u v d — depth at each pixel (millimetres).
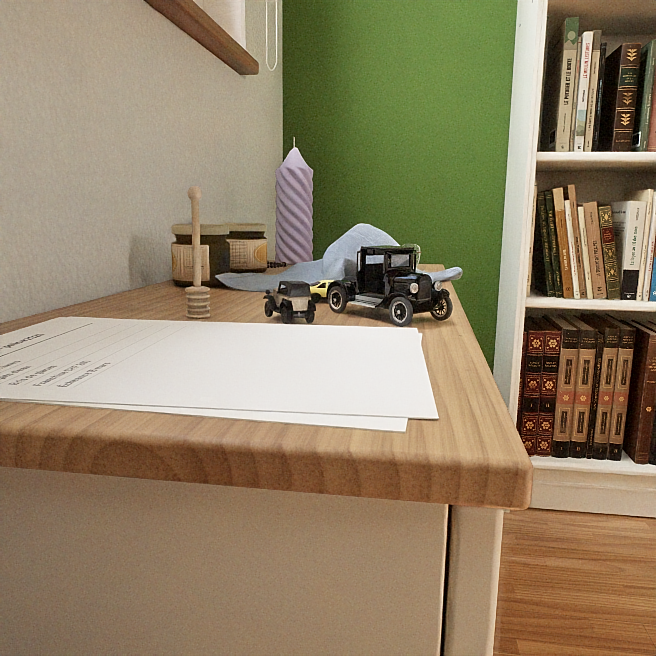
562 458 1260
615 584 1022
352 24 1396
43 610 269
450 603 241
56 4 557
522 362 1243
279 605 249
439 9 1362
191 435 237
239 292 670
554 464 1240
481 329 1483
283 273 839
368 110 1427
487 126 1393
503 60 1361
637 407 1236
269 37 1310
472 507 231
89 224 630
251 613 252
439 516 231
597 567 1072
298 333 435
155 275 793
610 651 863
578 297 1191
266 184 1337
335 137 1451
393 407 270
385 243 767
